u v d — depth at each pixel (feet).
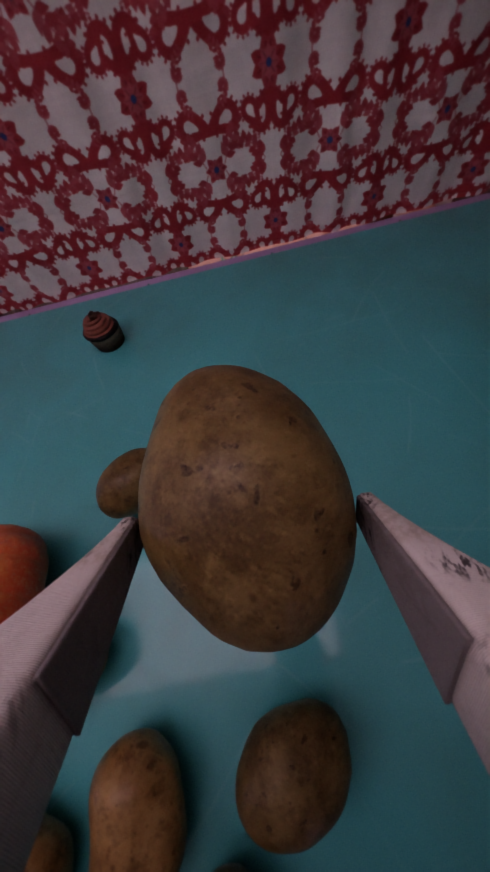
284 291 1.759
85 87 1.278
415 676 0.869
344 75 1.369
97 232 1.755
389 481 1.146
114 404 1.535
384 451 1.205
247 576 0.216
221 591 0.221
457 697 0.169
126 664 0.988
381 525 0.247
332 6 1.208
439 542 0.216
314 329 1.579
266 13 1.186
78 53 1.205
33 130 1.361
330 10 1.217
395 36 1.294
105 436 1.447
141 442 1.399
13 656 0.166
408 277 1.661
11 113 1.302
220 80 1.339
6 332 1.972
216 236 1.899
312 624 0.236
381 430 1.250
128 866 0.647
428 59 1.382
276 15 1.193
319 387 1.399
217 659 0.958
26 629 0.182
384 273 1.706
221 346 1.620
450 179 1.856
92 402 1.564
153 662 0.980
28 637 0.177
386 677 0.877
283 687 0.901
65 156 1.463
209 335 1.675
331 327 1.568
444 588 0.178
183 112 1.392
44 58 1.186
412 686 0.860
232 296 1.807
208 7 1.170
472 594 0.171
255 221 1.867
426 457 1.169
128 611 1.063
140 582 1.104
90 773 0.873
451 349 1.392
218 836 0.778
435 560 0.200
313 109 1.474
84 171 1.518
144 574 1.115
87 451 1.420
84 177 1.541
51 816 0.797
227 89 1.365
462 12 1.269
